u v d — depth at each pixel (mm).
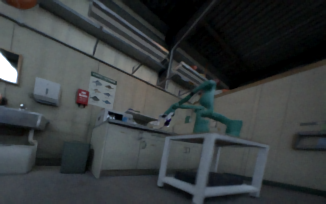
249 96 1681
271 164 1417
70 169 1076
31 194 598
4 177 812
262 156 863
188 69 1514
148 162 1213
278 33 2145
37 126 902
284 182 1317
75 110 1379
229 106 1878
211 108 767
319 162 1153
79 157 1092
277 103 1442
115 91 1592
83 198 607
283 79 1426
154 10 1906
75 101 1368
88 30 1520
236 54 2606
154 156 1245
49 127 1273
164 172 903
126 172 1175
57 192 650
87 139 1482
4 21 1027
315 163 1171
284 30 2107
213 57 2693
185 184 762
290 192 1152
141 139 1137
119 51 1800
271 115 1472
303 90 1291
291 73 1383
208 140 627
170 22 2047
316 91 1221
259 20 1964
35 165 1249
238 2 1755
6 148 831
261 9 1836
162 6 1840
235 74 3177
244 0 1731
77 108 1387
